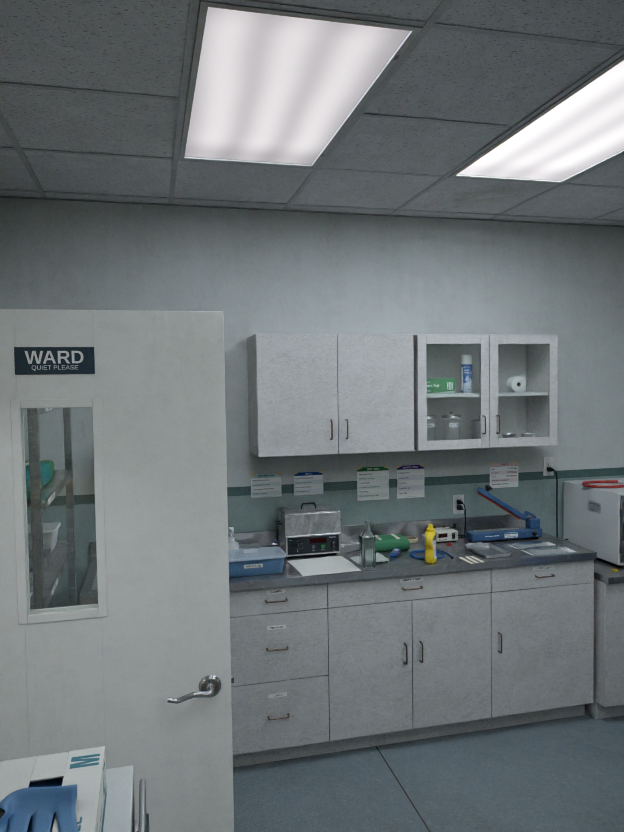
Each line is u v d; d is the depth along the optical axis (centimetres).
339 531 357.2
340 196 343.5
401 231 386.1
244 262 365.5
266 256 368.2
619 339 423.6
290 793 303.0
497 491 407.9
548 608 353.3
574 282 414.3
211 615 197.2
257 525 373.4
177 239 356.5
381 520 390.8
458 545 375.2
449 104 231.6
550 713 364.9
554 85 218.1
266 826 280.7
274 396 340.9
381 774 316.6
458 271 395.6
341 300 379.4
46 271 341.8
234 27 180.0
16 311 181.1
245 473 370.6
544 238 408.1
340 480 383.8
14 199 336.8
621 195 350.2
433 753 333.8
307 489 379.0
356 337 349.9
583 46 192.9
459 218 392.0
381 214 380.5
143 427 190.3
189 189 327.6
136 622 192.2
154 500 191.9
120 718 192.3
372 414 353.9
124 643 191.6
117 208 348.6
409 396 358.4
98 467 187.5
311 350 344.5
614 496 369.5
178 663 195.5
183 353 192.1
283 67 203.1
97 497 187.8
